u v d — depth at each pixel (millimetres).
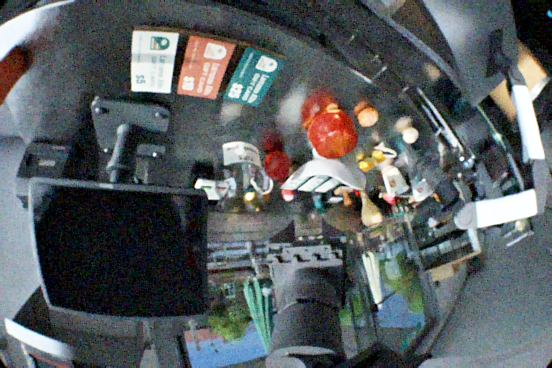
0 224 147
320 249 201
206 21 175
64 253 139
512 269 904
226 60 210
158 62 184
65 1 58
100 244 170
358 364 90
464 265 1612
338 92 319
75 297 138
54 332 139
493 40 202
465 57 292
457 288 1246
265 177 496
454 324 852
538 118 675
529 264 667
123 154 244
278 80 279
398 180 600
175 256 219
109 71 181
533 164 174
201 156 403
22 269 173
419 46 629
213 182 444
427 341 730
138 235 197
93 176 353
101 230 172
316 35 361
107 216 177
